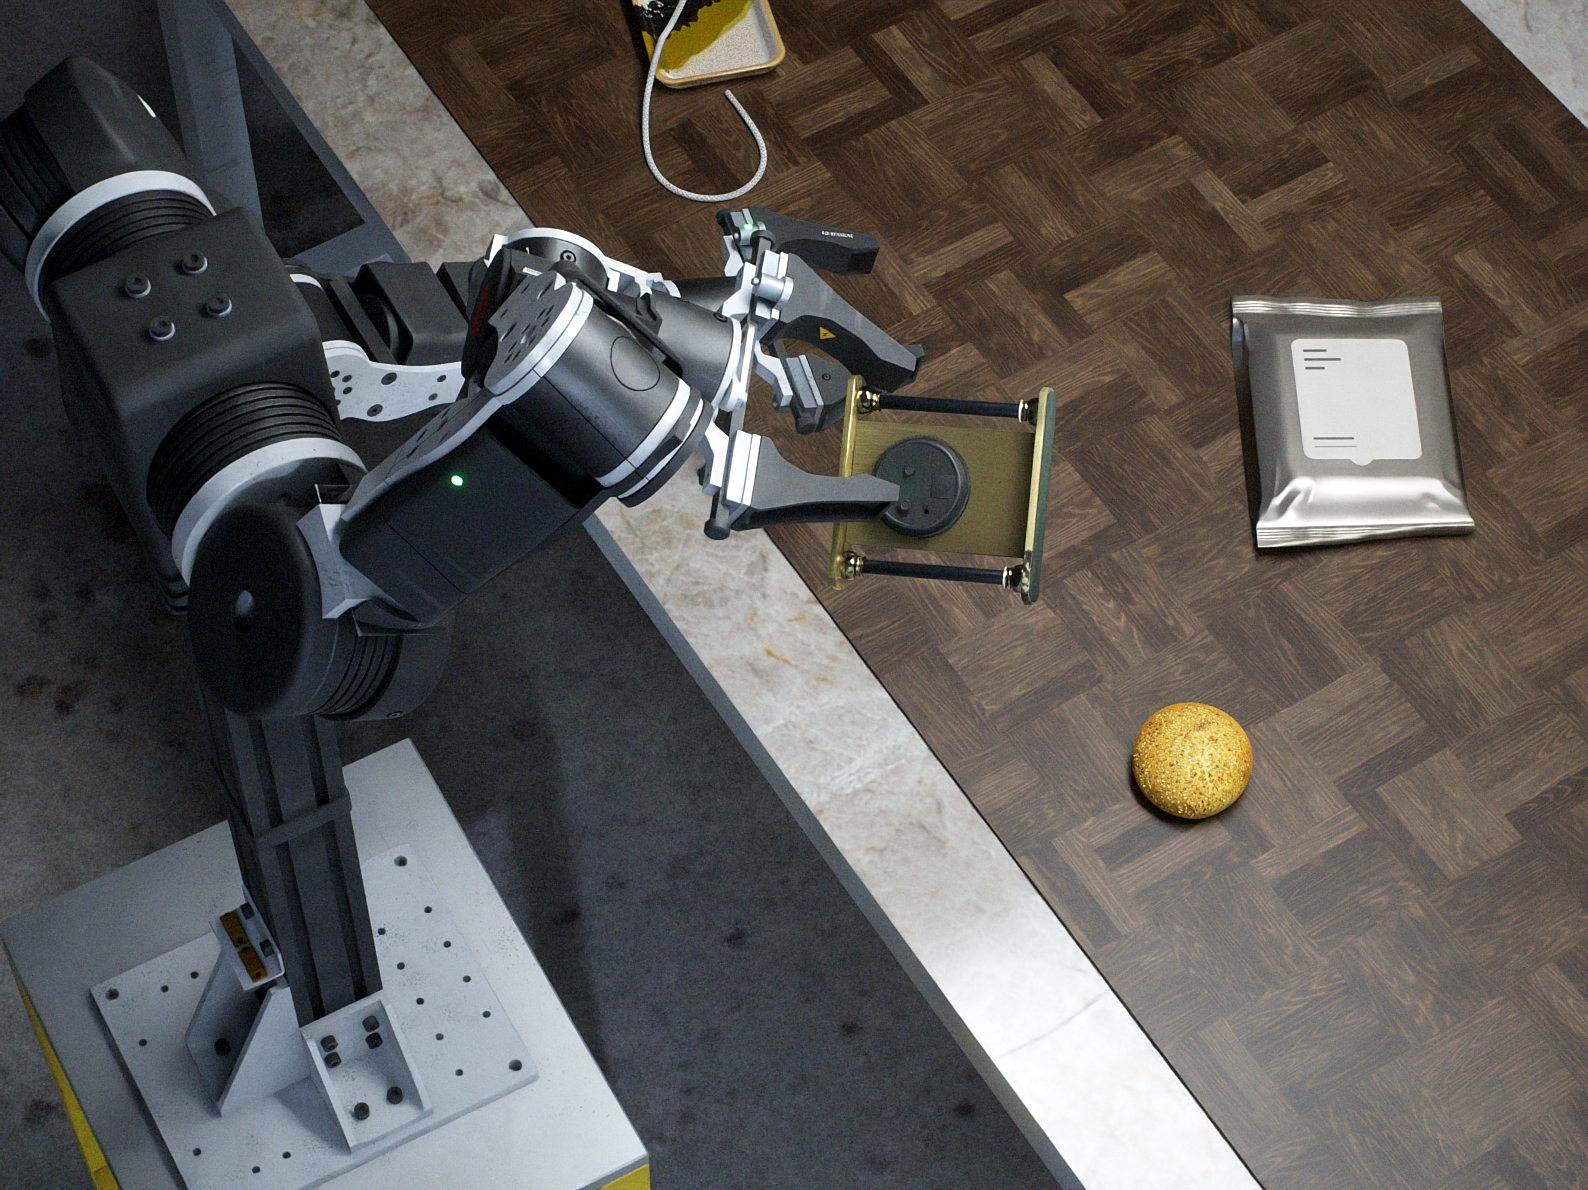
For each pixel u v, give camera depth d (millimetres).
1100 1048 1968
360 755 2949
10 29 3422
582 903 2871
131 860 2888
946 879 2029
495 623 3027
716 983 2830
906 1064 2790
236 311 1639
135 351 1625
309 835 2018
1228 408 2224
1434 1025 1974
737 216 2171
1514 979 1991
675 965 2839
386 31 2406
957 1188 2729
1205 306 2271
